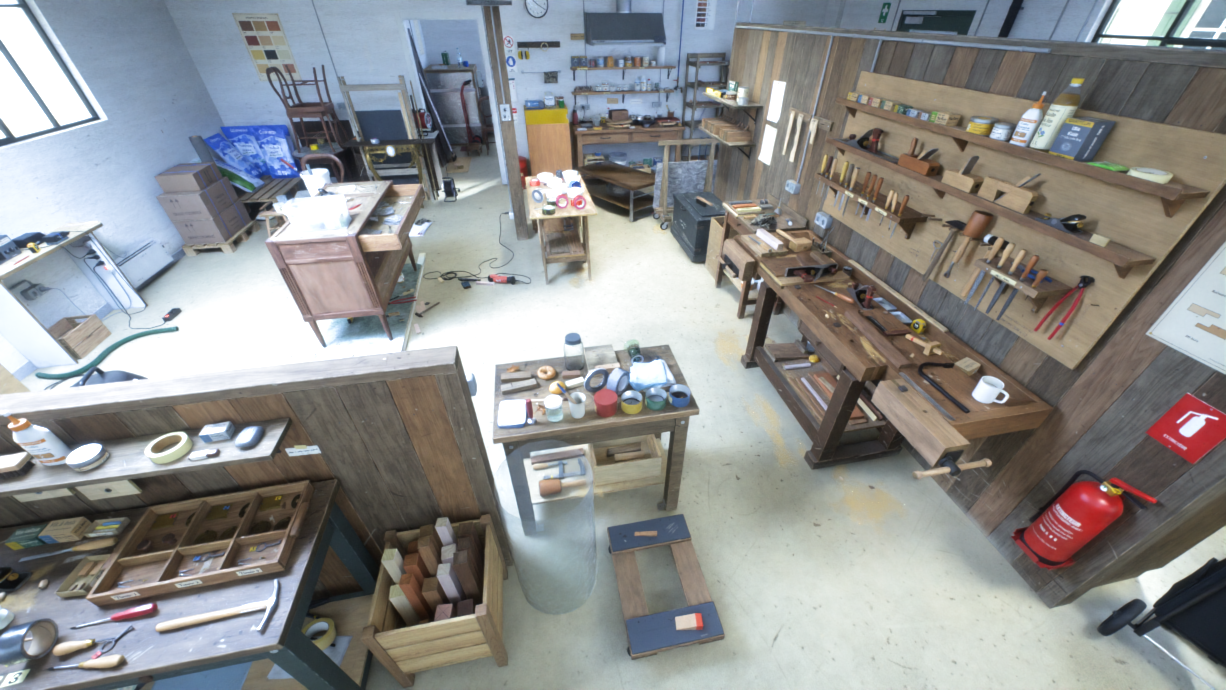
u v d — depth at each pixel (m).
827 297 2.639
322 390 1.405
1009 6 4.133
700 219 4.594
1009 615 2.060
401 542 1.880
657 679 1.860
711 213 4.663
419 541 1.679
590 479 2.433
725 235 4.129
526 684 1.845
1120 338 1.707
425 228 5.572
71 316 3.664
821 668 1.892
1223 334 1.444
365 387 1.430
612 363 2.209
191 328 3.885
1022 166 1.938
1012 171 1.980
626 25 5.885
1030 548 1.965
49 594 1.293
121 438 1.370
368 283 3.299
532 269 4.781
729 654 1.933
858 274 2.936
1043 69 1.852
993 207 1.954
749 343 3.391
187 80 5.395
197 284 4.503
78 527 1.422
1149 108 1.554
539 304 4.216
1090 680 1.861
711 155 5.349
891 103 2.471
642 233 5.556
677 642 1.830
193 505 1.493
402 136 5.991
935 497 2.558
